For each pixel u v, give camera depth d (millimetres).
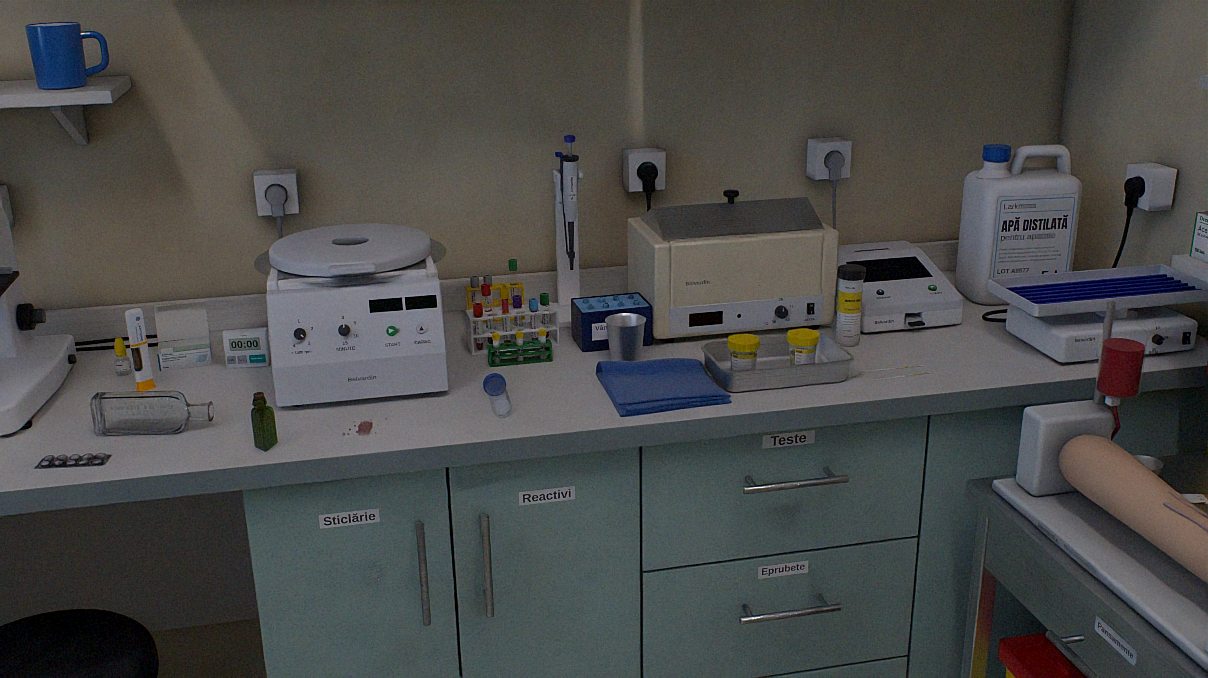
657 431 1712
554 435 1679
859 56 2238
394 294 1781
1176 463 1867
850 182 2319
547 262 2240
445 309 2208
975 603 1871
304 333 1739
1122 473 1576
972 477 1901
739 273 1996
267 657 1736
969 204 2187
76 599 2226
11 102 1774
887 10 2220
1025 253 2152
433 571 1748
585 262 2256
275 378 1744
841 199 2327
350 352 1761
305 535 1685
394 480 1686
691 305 1997
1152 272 2057
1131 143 2167
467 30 2068
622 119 2180
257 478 1605
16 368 1824
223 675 2380
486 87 2107
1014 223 2130
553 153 2173
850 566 1907
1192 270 1733
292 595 1711
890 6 2218
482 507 1730
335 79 2048
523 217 2201
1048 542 1641
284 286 1767
